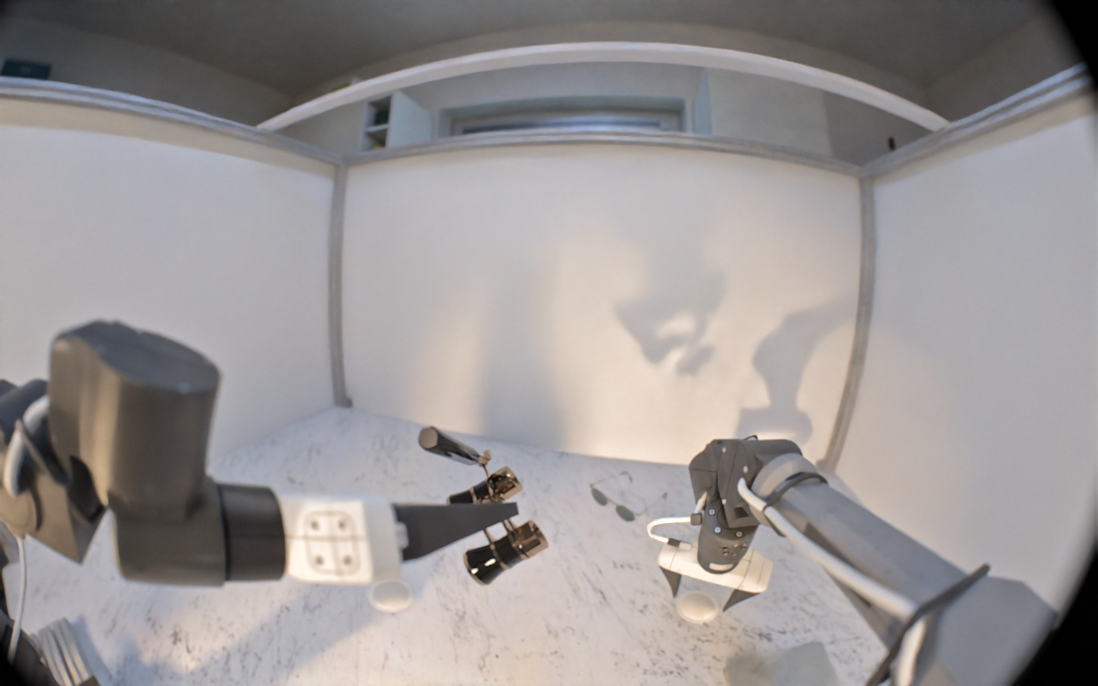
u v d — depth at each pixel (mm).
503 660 303
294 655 240
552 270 847
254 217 710
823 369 681
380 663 270
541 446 909
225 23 915
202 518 88
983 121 150
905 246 461
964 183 250
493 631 350
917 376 411
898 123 907
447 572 457
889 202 502
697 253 749
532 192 837
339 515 119
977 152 196
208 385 91
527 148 826
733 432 765
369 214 975
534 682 270
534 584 445
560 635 346
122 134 313
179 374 84
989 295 220
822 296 666
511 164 843
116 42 537
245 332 722
